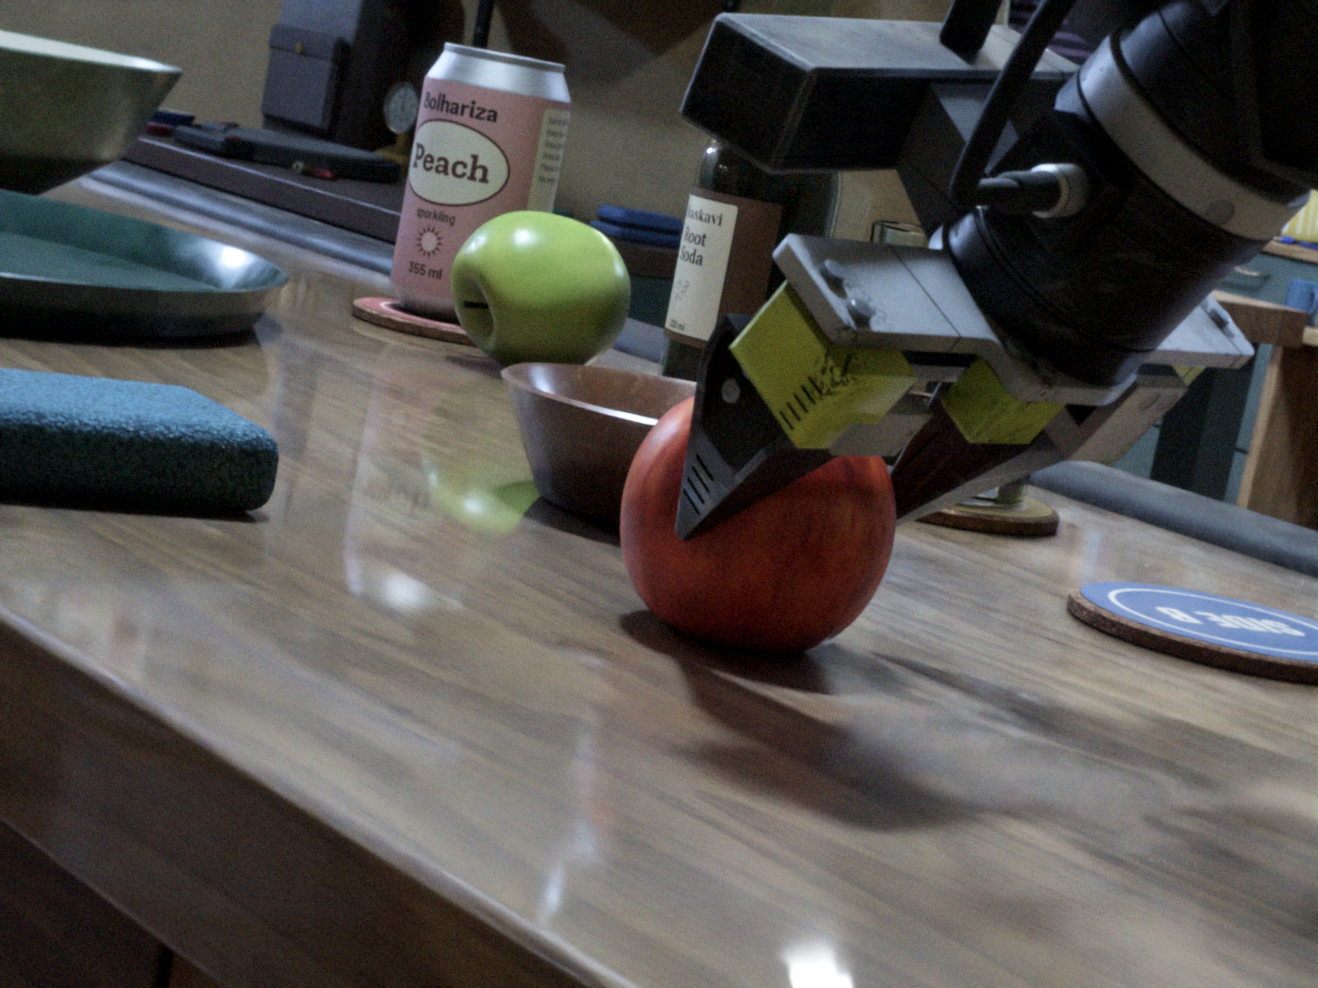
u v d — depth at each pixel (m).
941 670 0.695
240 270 1.184
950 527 0.936
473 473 0.861
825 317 0.564
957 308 0.597
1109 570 0.908
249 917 0.496
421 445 0.897
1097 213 0.579
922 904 0.488
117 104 1.369
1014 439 0.612
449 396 1.025
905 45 0.633
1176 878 0.538
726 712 0.605
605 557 0.762
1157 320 0.601
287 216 1.543
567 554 0.755
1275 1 0.555
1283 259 6.362
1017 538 0.940
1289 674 0.769
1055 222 0.580
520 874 0.461
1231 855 0.564
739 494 0.628
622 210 2.908
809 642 0.671
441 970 0.450
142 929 0.561
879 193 2.789
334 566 0.681
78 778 0.547
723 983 0.426
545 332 1.101
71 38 4.115
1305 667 0.770
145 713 0.528
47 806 0.557
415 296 1.214
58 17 4.149
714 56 0.599
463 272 1.116
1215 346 0.668
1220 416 3.326
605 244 1.118
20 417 0.685
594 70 3.140
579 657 0.632
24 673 0.566
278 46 3.426
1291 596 0.926
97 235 1.245
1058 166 0.570
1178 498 1.043
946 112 0.621
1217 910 0.521
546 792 0.514
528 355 1.109
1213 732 0.682
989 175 0.620
